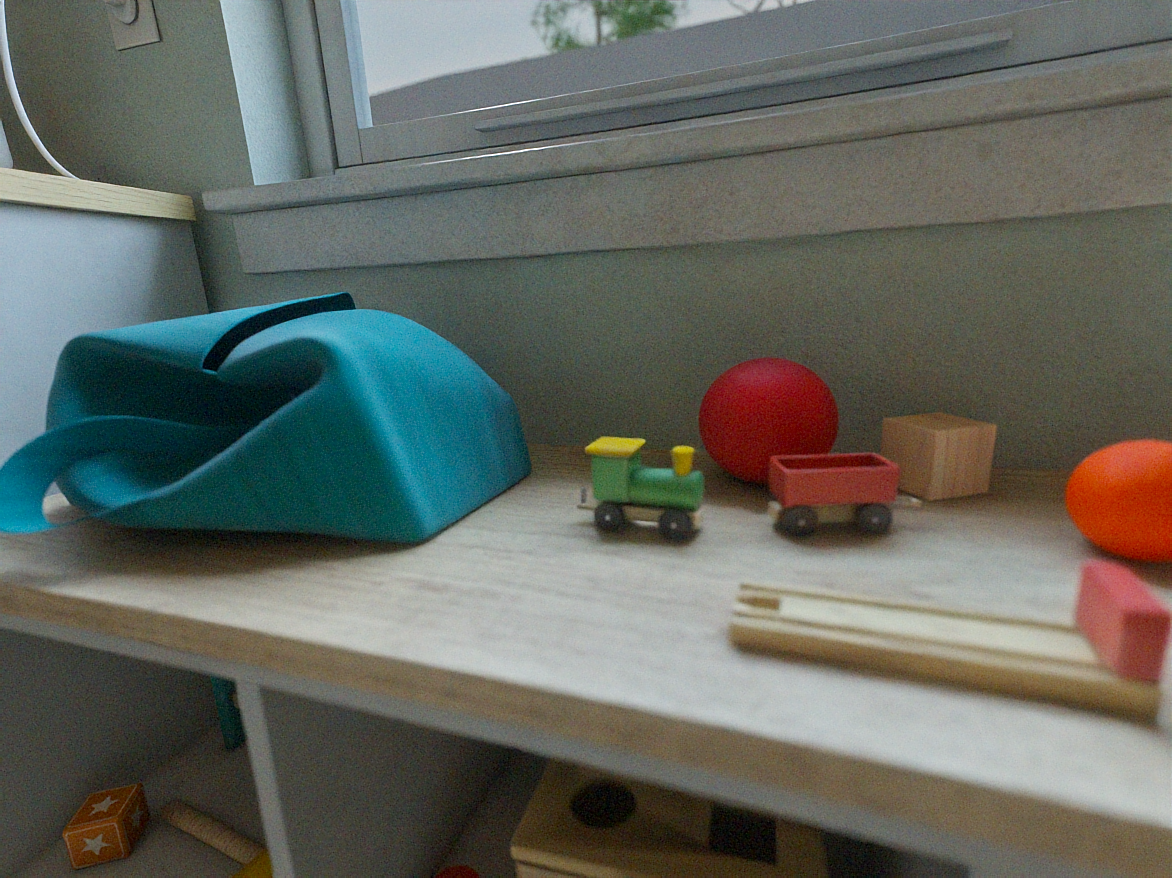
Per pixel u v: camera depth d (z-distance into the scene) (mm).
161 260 695
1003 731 207
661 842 352
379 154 735
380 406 379
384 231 639
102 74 734
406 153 722
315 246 674
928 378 506
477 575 337
